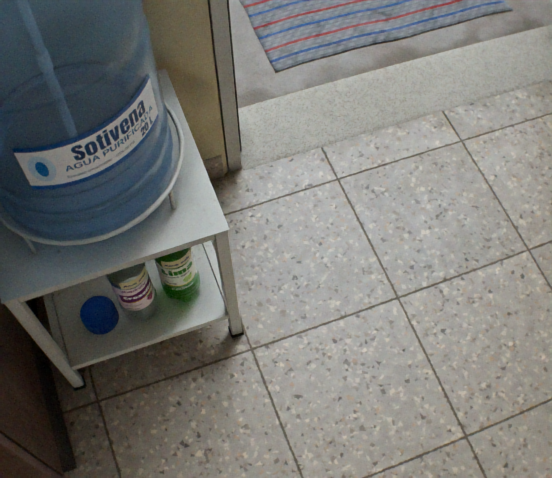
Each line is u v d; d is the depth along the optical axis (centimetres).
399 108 164.2
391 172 155.8
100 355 124.5
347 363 134.5
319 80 169.0
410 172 155.8
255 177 155.3
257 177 155.3
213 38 121.2
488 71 170.1
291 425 128.7
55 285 98.5
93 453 126.1
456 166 156.5
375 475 124.0
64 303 129.5
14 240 102.0
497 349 135.4
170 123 112.3
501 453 125.5
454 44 175.0
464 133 161.1
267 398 131.3
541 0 183.9
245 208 151.5
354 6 181.4
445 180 154.7
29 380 112.7
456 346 135.9
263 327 138.2
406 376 133.1
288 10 180.7
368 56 172.8
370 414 129.6
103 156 85.0
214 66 127.2
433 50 173.9
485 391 131.4
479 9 181.2
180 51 120.8
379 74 169.4
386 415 129.4
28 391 109.4
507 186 153.9
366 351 135.6
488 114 163.9
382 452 126.1
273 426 128.6
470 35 176.7
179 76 125.8
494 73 169.8
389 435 127.6
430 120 162.9
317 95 166.1
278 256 145.8
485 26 178.4
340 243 147.2
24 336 120.4
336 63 171.7
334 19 179.0
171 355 135.5
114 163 87.3
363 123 162.0
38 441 104.2
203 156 148.1
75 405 130.5
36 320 107.0
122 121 83.2
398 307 140.1
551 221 149.5
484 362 134.2
